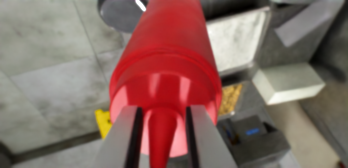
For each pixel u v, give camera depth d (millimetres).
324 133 1168
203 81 103
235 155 2107
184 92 100
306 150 2506
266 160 2354
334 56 996
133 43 123
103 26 1703
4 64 1689
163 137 92
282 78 987
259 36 804
